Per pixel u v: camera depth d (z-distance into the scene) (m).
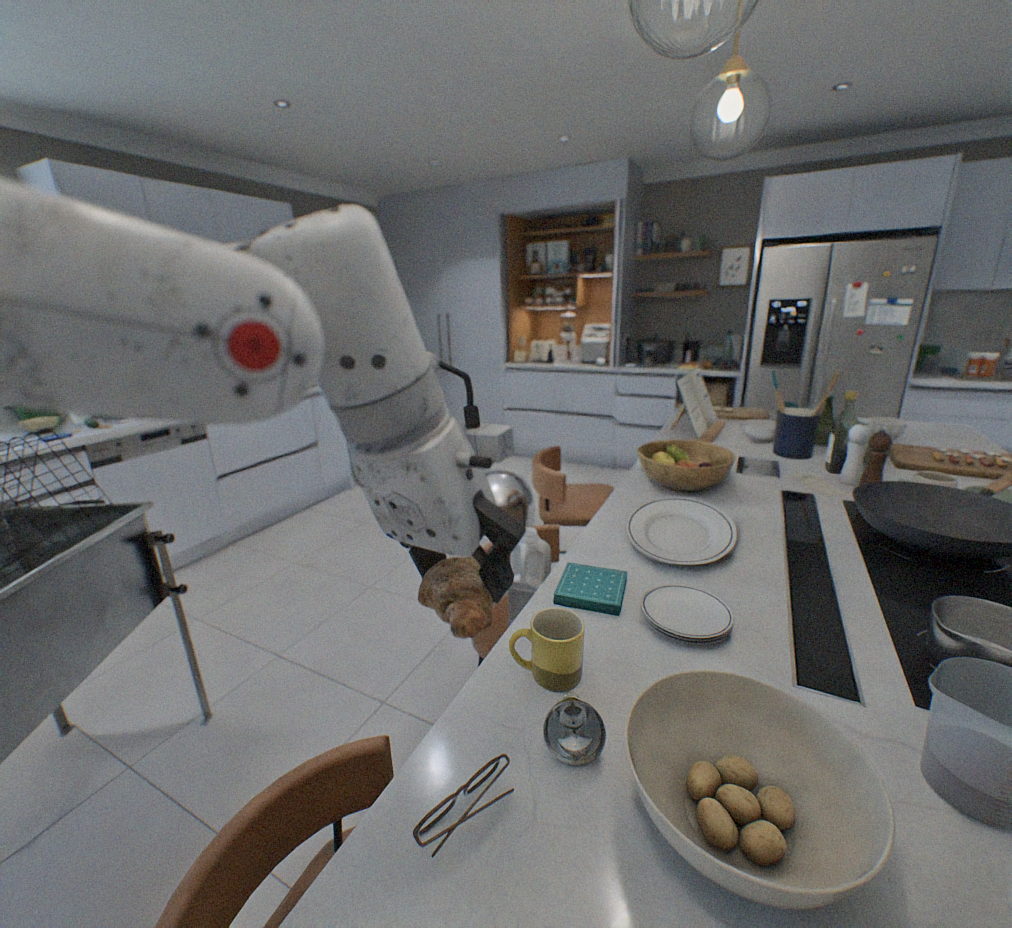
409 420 0.314
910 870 0.492
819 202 3.125
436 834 0.538
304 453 3.567
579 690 0.729
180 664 2.125
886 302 3.014
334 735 1.752
